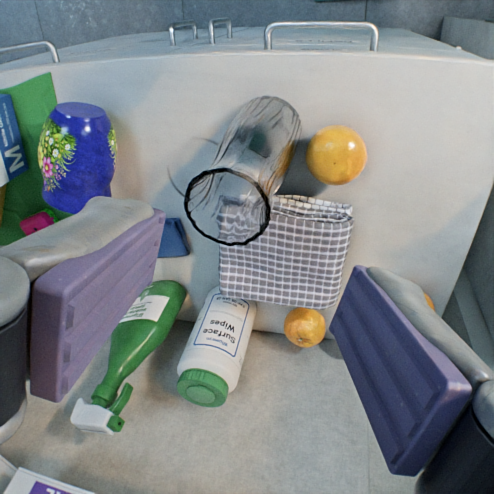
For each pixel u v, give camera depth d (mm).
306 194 469
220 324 520
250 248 461
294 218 420
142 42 711
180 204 517
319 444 479
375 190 446
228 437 493
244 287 491
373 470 444
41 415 517
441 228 458
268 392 551
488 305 632
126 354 501
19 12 1174
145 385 566
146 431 501
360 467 449
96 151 406
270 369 586
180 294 600
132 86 424
